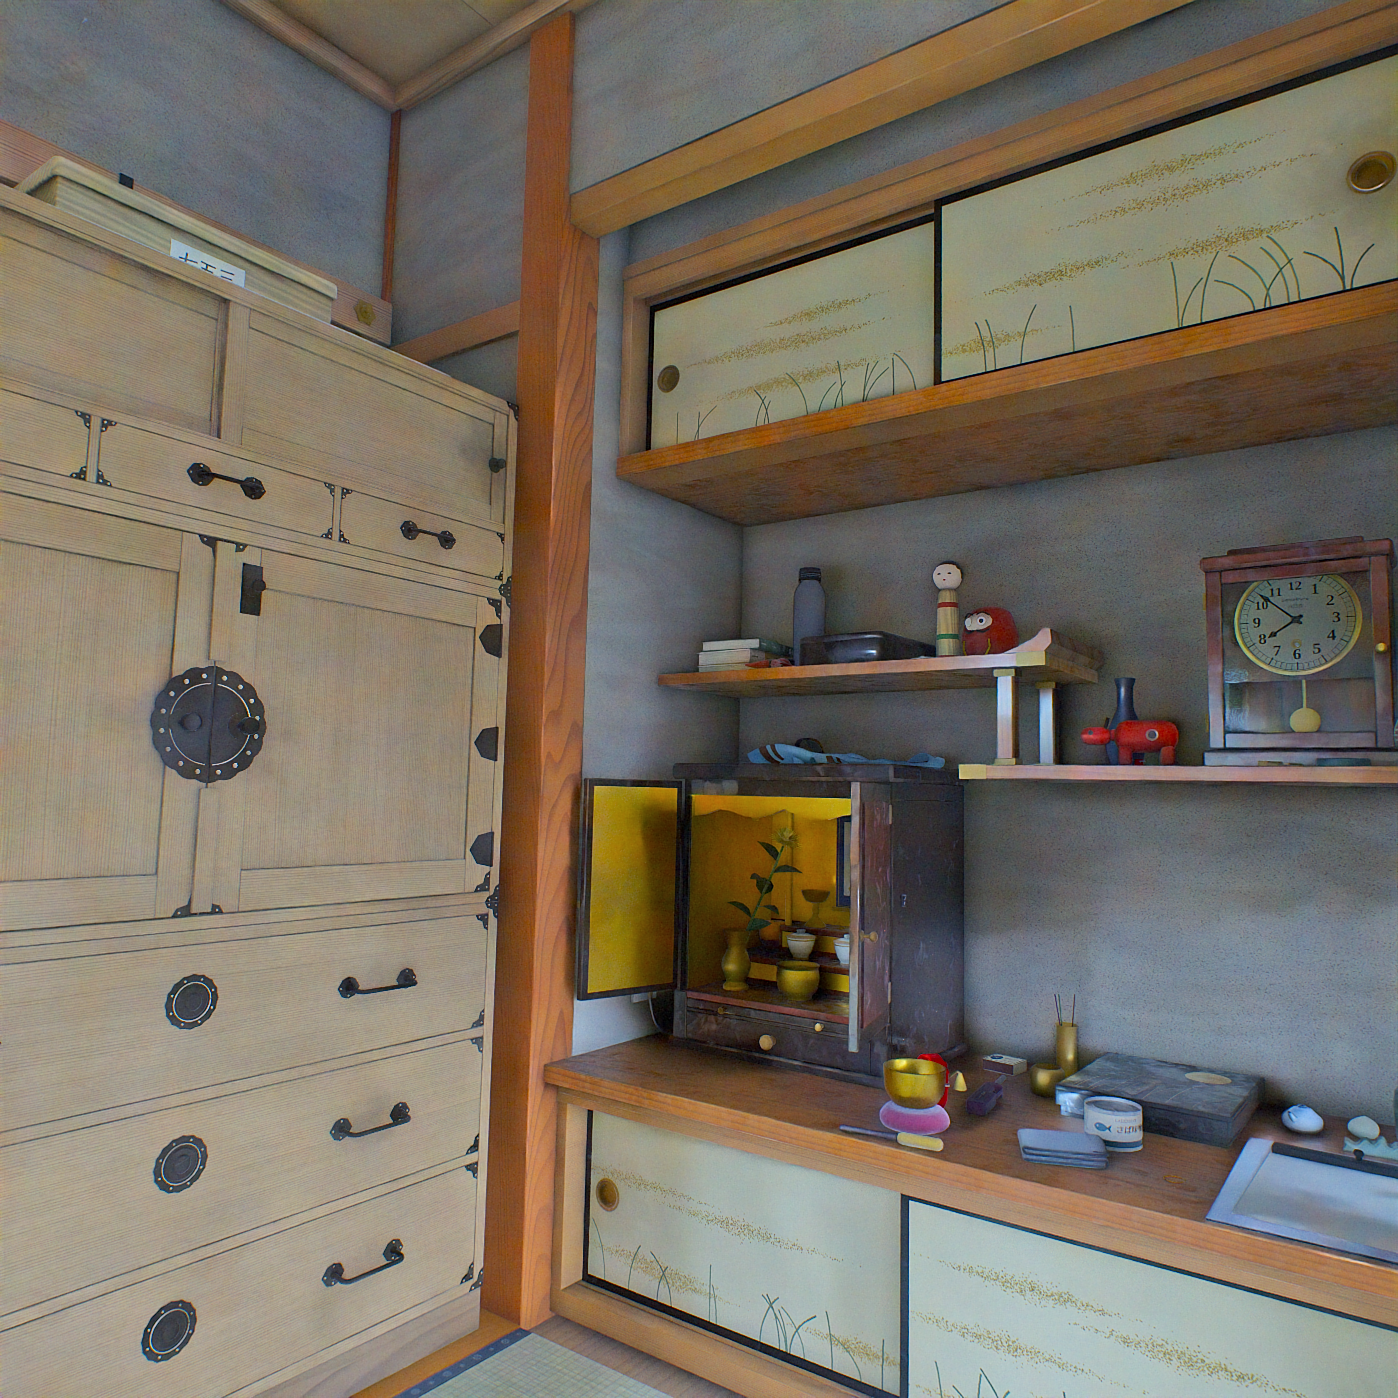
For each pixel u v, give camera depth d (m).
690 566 2.195
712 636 2.251
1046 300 1.551
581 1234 1.816
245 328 1.443
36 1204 1.190
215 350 1.425
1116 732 1.595
